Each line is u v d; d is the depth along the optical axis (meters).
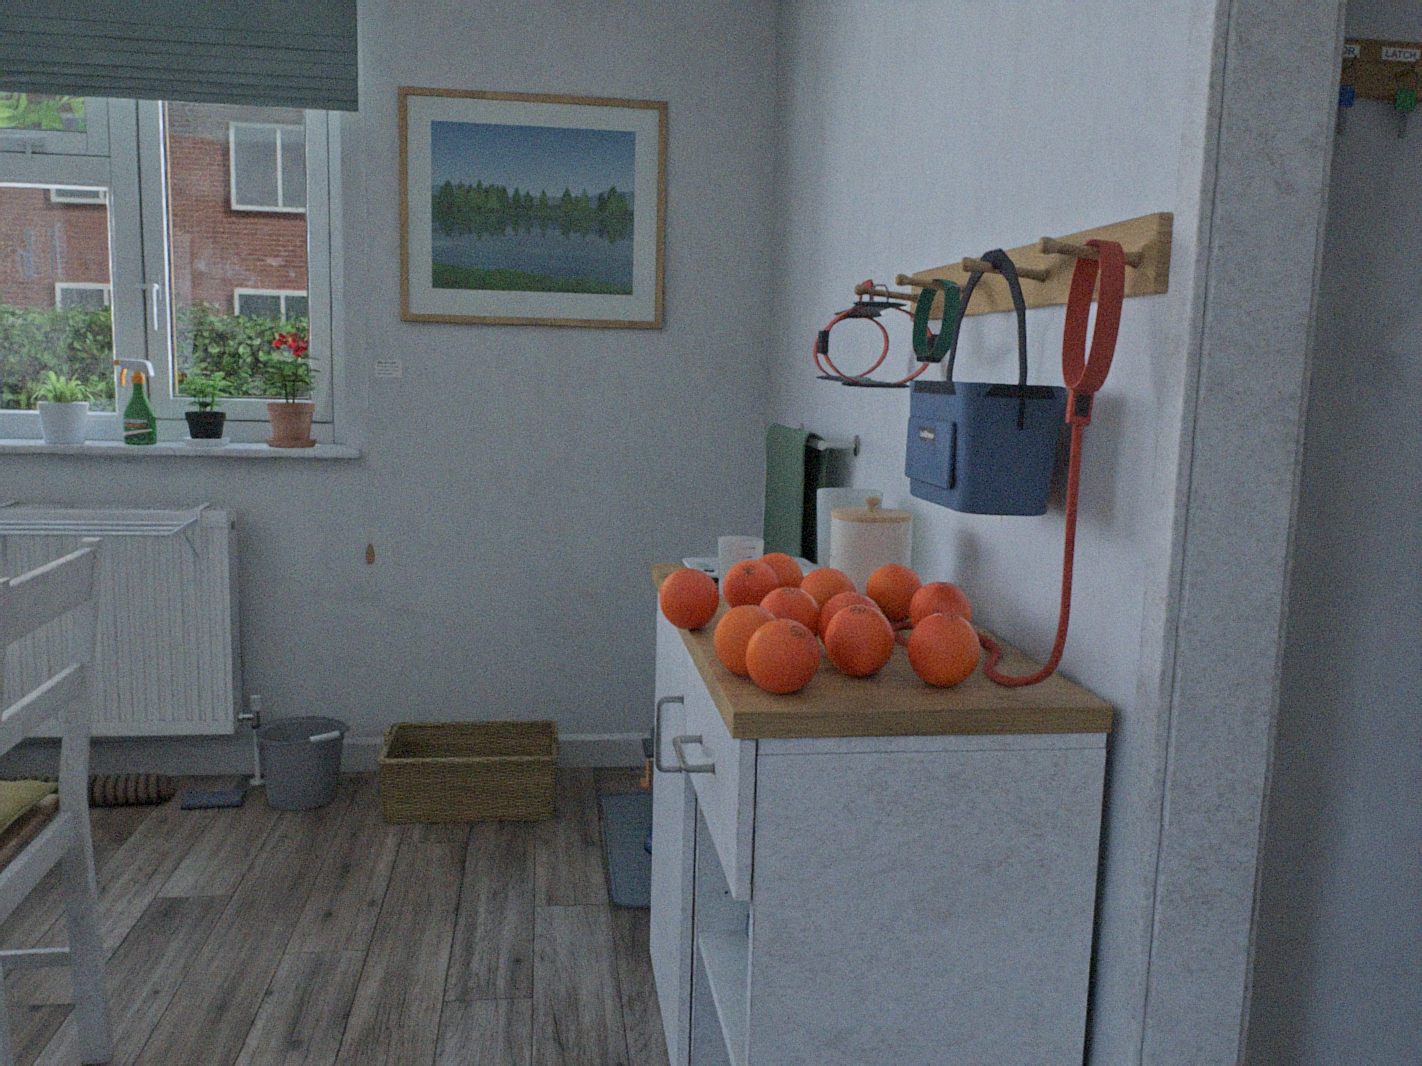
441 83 3.115
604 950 2.350
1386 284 1.309
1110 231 1.280
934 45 1.919
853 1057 1.290
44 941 2.326
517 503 3.300
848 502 2.440
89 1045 1.922
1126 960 1.239
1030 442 1.351
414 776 2.946
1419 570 1.365
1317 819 1.394
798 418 2.922
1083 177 1.385
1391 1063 1.458
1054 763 1.272
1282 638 1.185
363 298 3.165
